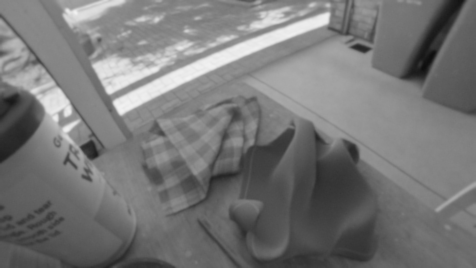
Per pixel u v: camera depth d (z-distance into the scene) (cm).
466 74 139.4
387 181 31.4
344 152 29.8
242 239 29.0
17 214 16.5
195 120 43.9
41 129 17.2
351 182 28.9
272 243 26.3
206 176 33.9
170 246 29.4
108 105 149.9
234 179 35.6
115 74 274.2
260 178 34.2
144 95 225.4
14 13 96.3
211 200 33.6
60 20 106.3
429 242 24.8
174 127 43.5
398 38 171.5
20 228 17.4
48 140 17.8
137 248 29.6
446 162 127.4
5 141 14.2
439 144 137.4
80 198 21.1
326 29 287.4
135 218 32.1
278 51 253.1
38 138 16.8
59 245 21.0
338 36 268.3
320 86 197.2
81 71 126.9
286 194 29.9
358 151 33.9
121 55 318.1
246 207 28.3
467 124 145.7
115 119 159.2
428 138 142.2
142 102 217.1
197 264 27.4
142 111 206.3
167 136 41.6
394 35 172.8
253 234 26.2
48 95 269.1
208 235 30.0
